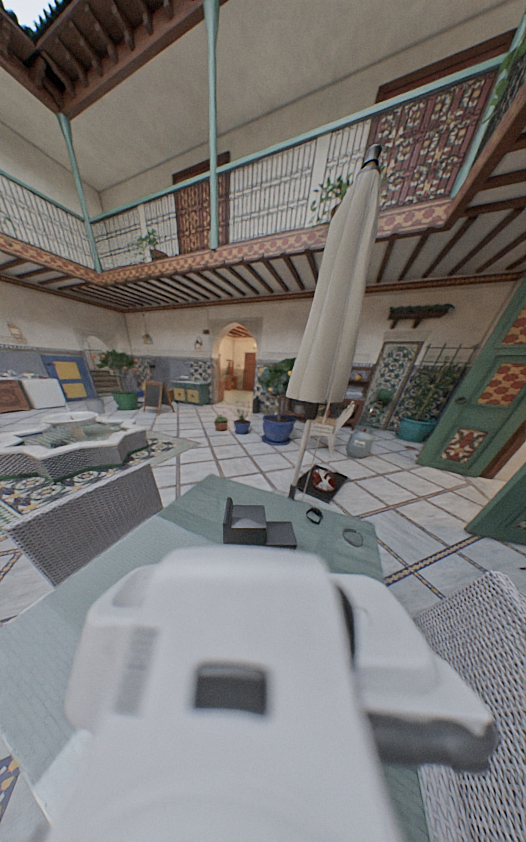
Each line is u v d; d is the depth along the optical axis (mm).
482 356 1948
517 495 1269
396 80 2412
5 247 2875
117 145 3545
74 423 2076
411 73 2353
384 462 2618
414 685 85
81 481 1873
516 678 375
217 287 3786
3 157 3381
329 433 2568
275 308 4035
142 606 60
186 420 4062
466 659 465
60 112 2990
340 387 988
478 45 2128
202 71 2595
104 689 90
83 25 2299
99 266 3876
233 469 2237
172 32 2196
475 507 1800
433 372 3418
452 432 2291
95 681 91
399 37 2252
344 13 2120
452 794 387
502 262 2562
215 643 54
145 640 55
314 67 2509
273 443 2970
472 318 2979
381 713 77
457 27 2158
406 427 3469
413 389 3632
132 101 2932
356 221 728
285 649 53
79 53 2513
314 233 2369
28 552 580
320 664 51
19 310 3987
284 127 2977
